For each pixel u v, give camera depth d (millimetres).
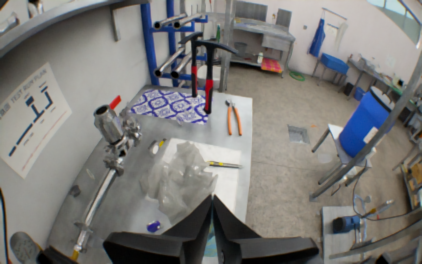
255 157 1564
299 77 2941
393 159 1477
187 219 77
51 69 306
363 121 875
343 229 825
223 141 631
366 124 848
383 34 1589
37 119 292
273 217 1146
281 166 1491
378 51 1943
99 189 361
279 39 2321
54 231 311
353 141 998
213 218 100
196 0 1410
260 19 2552
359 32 1922
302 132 1893
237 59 2834
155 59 897
